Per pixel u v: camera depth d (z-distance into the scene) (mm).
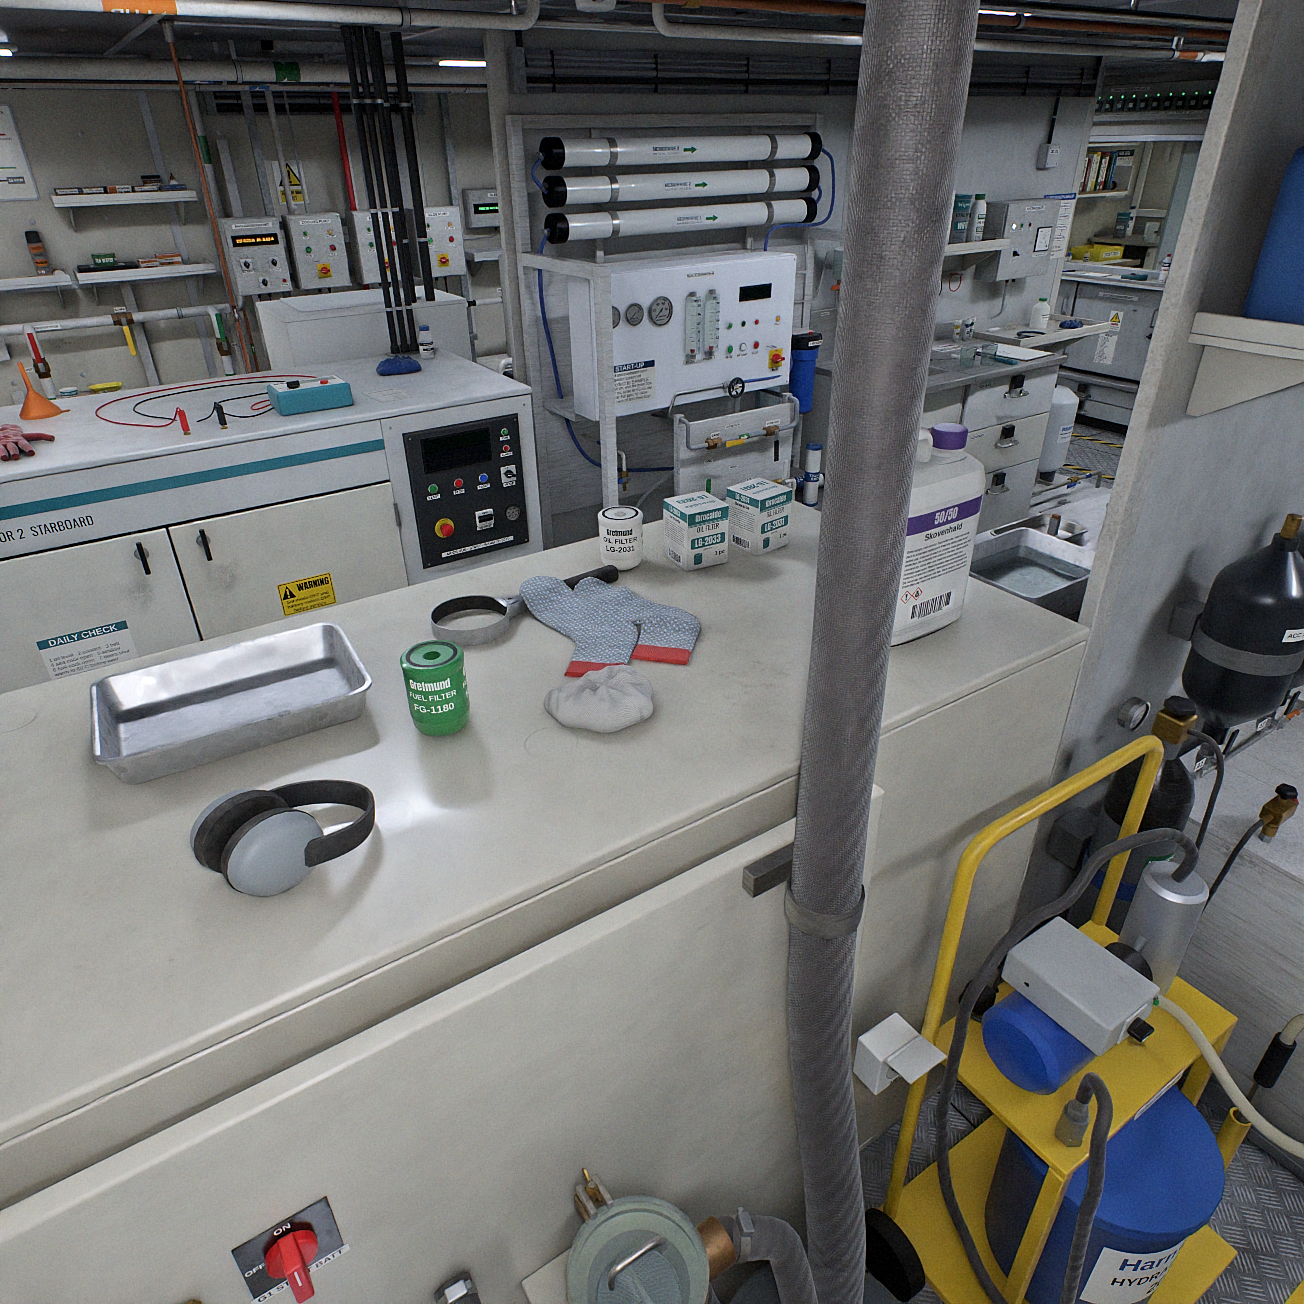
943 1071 1737
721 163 3323
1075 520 2366
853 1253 1044
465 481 2638
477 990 802
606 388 2786
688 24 2127
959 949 1529
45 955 808
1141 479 1431
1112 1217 1270
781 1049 1164
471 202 5071
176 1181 691
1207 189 1211
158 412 2460
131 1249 695
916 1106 1419
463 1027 801
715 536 1491
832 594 736
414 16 1806
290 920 839
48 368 4167
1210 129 1188
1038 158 4216
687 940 940
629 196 3025
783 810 1061
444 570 2739
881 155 577
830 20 2594
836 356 662
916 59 544
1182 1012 1308
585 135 3002
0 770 1051
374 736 1097
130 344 4373
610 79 2949
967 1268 1522
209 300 4633
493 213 5164
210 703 1167
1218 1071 1249
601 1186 952
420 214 3025
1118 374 5843
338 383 2443
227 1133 700
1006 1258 1490
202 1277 751
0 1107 680
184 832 950
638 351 2955
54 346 4354
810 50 3331
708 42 3103
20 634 2159
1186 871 1320
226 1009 754
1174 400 1392
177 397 2603
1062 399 4609
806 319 3775
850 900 877
